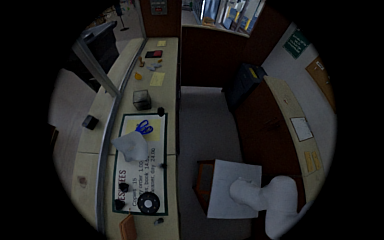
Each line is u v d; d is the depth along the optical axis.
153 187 0.362
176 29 0.844
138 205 0.316
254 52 1.082
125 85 0.559
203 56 1.173
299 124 0.661
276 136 0.792
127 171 0.373
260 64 1.257
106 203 0.300
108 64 1.086
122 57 0.696
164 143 0.446
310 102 0.672
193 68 1.351
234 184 0.546
